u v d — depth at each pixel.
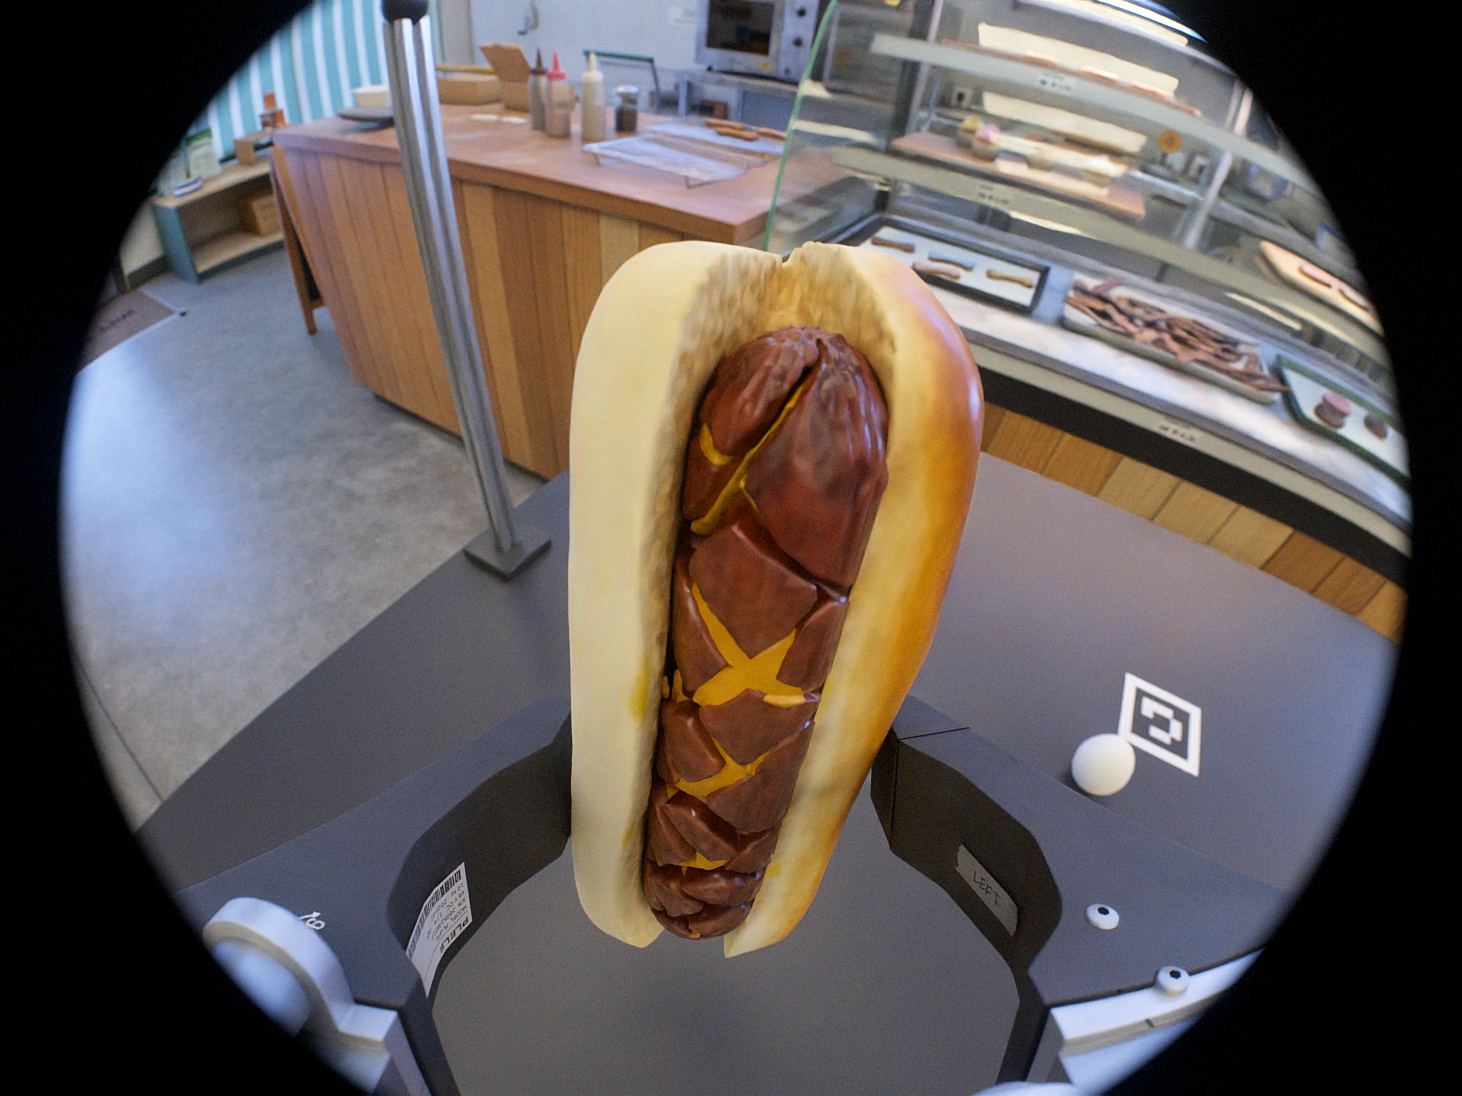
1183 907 0.063
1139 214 0.886
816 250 0.089
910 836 0.109
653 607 0.087
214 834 0.353
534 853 0.107
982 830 0.092
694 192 1.014
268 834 0.362
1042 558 0.640
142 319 2.303
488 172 1.072
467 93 1.535
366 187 1.297
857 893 0.384
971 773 0.098
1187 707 0.513
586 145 1.230
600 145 1.125
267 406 1.904
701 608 0.086
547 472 1.622
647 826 0.124
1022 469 0.758
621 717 0.092
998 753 0.104
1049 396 0.844
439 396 1.670
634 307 0.068
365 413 1.921
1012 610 0.581
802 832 0.118
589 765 0.101
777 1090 0.298
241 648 1.250
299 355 2.152
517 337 1.351
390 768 0.410
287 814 0.374
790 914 0.134
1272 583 0.651
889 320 0.074
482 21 3.546
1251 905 0.060
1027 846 0.081
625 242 1.053
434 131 0.315
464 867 0.090
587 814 0.108
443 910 0.084
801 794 0.111
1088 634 0.568
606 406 0.072
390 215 1.315
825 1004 0.334
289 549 1.473
